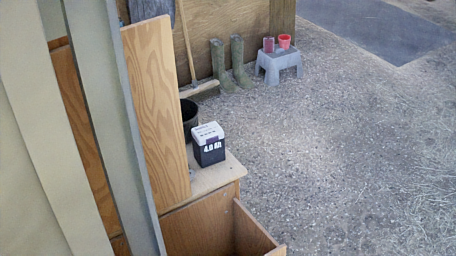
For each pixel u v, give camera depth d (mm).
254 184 2576
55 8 420
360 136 2895
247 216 1372
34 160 402
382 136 2884
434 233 2180
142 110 1071
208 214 1400
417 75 3525
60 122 399
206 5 3233
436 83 3414
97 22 454
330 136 2911
